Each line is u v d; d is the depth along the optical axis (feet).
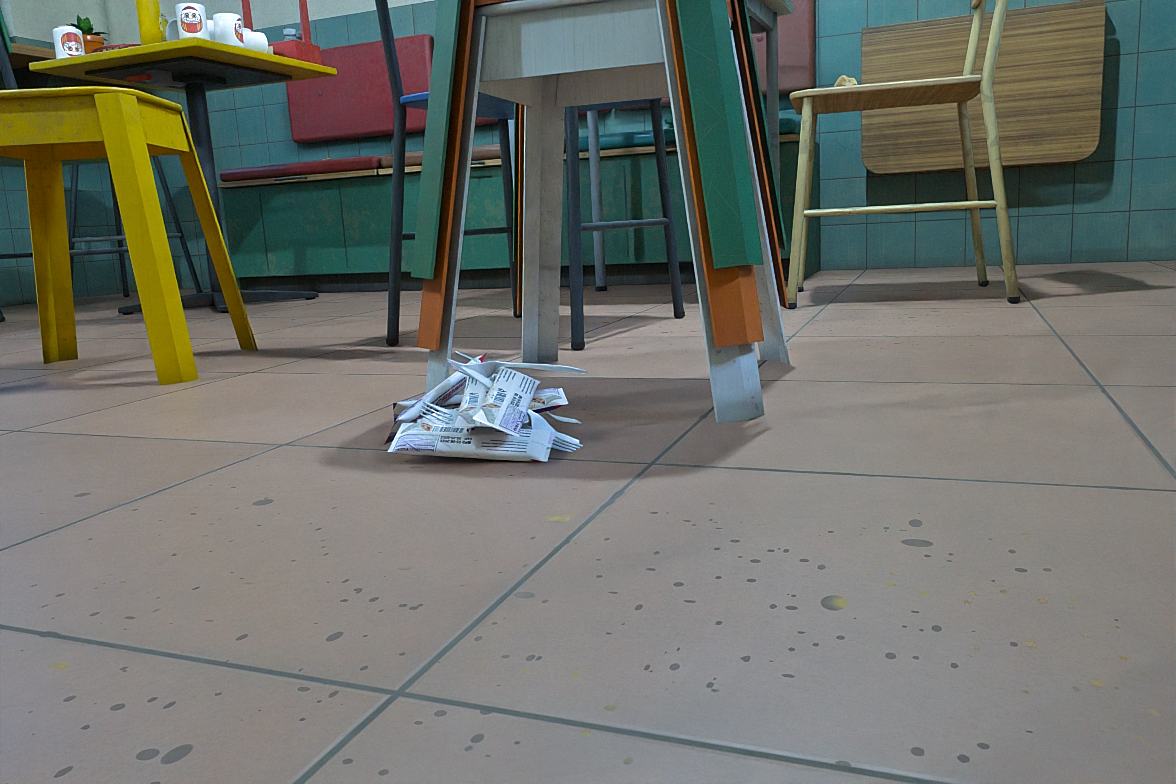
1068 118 8.530
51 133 4.432
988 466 2.375
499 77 3.238
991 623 1.500
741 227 2.949
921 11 9.102
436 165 3.226
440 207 3.283
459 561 1.908
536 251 4.348
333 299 9.648
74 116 4.432
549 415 3.093
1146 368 3.553
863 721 1.236
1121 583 1.625
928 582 1.674
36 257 5.384
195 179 5.401
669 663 1.425
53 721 1.353
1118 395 3.113
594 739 1.228
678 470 2.496
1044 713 1.231
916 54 8.900
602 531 2.043
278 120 12.174
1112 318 4.991
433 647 1.524
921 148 9.043
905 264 9.607
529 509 2.228
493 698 1.349
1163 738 1.161
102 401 4.111
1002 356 3.995
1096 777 1.091
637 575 1.782
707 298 3.030
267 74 9.172
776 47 7.748
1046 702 1.258
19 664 1.545
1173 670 1.323
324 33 11.664
